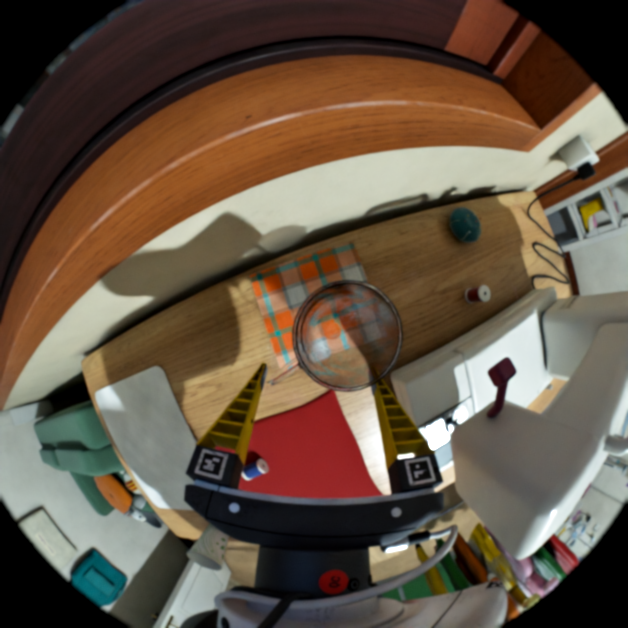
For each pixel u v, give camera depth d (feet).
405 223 1.074
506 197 1.087
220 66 0.267
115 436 1.015
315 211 0.832
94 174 0.298
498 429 0.411
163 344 1.051
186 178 0.350
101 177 0.297
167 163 0.295
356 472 1.023
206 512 0.238
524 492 0.192
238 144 0.327
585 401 0.227
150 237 0.467
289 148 0.393
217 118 0.299
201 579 1.897
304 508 0.271
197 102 0.302
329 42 0.271
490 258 1.069
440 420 0.796
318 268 1.051
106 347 1.049
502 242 1.074
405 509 0.257
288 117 0.302
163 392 1.031
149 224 0.418
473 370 0.803
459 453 0.473
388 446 0.416
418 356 1.050
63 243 0.292
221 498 0.268
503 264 1.068
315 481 1.023
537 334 0.808
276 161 0.422
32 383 0.801
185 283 0.988
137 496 1.508
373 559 1.324
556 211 2.569
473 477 0.395
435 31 0.179
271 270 1.051
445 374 0.806
